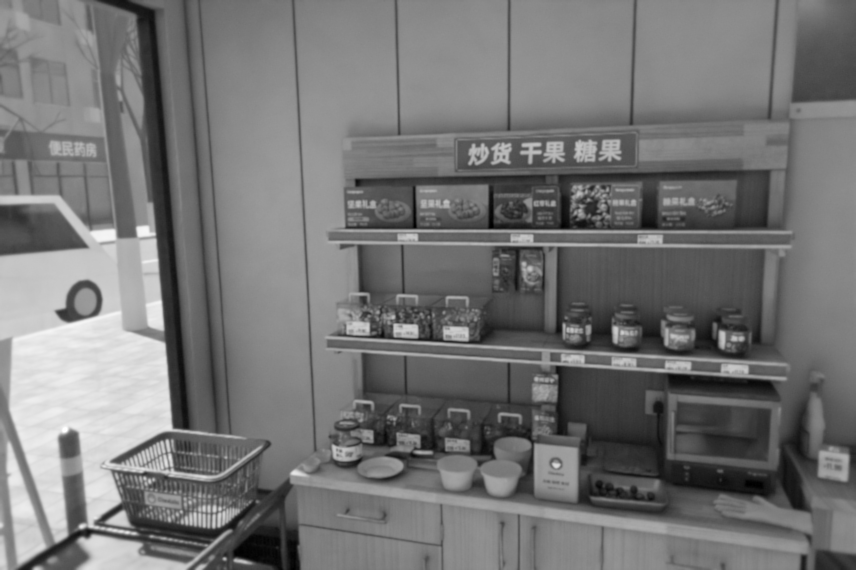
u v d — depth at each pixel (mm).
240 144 2608
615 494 1897
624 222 2062
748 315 2122
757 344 2095
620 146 2119
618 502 1844
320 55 2450
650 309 2209
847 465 1885
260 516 2186
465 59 2293
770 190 2020
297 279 2627
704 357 1956
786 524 1742
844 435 2121
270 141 2567
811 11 1963
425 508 2012
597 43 2157
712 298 2146
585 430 2201
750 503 1844
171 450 2429
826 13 1953
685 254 2149
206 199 2695
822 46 1969
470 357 2141
